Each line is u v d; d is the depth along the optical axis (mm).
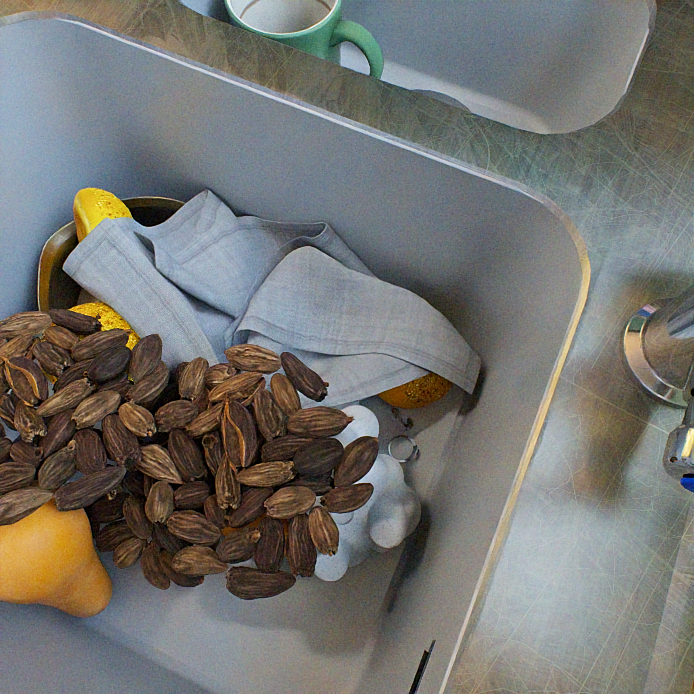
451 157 317
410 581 383
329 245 423
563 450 265
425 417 456
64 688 311
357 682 394
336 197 389
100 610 389
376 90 332
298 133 350
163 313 386
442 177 330
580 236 302
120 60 363
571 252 309
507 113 489
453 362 416
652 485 260
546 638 240
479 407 416
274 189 413
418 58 487
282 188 408
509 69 461
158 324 387
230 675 398
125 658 381
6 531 317
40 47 370
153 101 385
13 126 394
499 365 408
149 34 345
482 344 445
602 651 239
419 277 431
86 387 345
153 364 358
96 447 327
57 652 347
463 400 460
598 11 396
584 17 404
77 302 482
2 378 350
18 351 365
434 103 329
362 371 407
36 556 316
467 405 456
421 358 413
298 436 330
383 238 407
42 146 421
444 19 449
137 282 389
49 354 356
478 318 433
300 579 417
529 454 266
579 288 296
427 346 416
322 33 402
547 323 330
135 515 357
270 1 452
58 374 355
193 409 346
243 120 362
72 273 403
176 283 393
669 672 235
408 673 292
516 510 257
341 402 389
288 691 395
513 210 328
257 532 317
